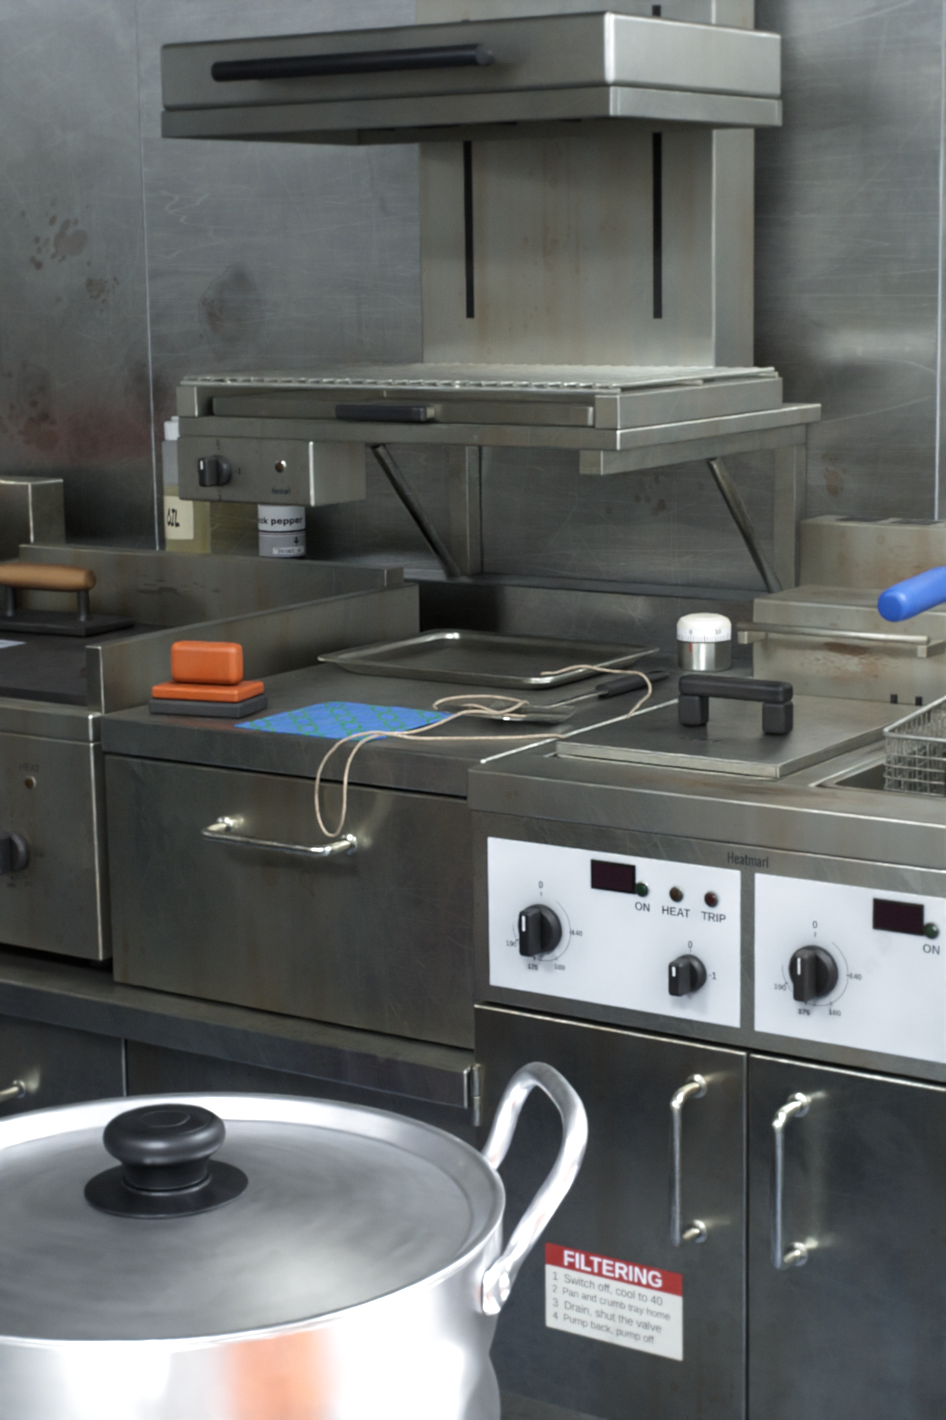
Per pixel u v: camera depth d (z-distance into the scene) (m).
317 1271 0.877
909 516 3.064
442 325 3.212
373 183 3.422
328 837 2.599
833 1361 2.309
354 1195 0.938
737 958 2.300
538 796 2.391
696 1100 2.348
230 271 3.580
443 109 2.712
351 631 3.133
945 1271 2.231
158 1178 0.920
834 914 2.238
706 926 2.313
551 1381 2.491
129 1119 0.932
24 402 3.835
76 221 3.723
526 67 2.647
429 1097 2.518
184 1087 2.764
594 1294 2.445
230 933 2.693
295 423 2.898
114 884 2.776
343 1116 1.036
